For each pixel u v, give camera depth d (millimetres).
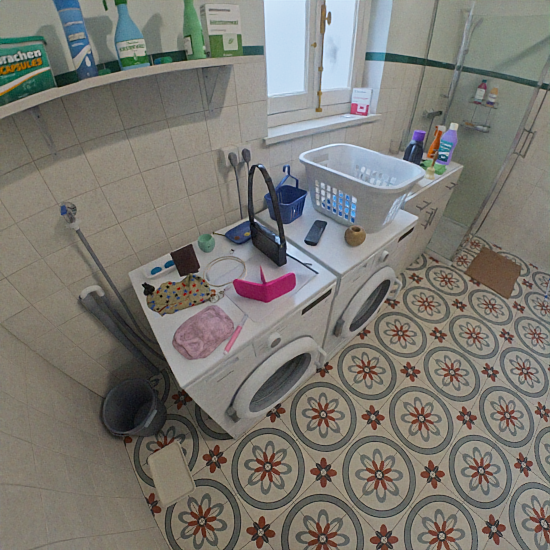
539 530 753
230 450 1143
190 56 581
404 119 1689
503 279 1911
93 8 453
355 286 1012
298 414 1264
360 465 1075
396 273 1806
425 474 1017
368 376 1399
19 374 677
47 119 538
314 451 1132
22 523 369
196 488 1017
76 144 627
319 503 970
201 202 1029
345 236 927
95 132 644
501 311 1678
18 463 456
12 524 353
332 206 1027
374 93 1374
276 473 1067
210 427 1223
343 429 1200
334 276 822
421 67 1467
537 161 1665
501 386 1281
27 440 542
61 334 899
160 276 837
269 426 1225
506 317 1636
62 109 551
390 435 1162
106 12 477
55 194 656
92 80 446
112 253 887
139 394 1249
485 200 1579
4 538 333
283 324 741
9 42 326
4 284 659
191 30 530
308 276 806
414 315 1700
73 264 804
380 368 1431
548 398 1179
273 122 1181
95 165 694
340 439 1166
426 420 1199
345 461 1092
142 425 1026
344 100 1395
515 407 1181
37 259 707
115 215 822
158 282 827
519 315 1639
